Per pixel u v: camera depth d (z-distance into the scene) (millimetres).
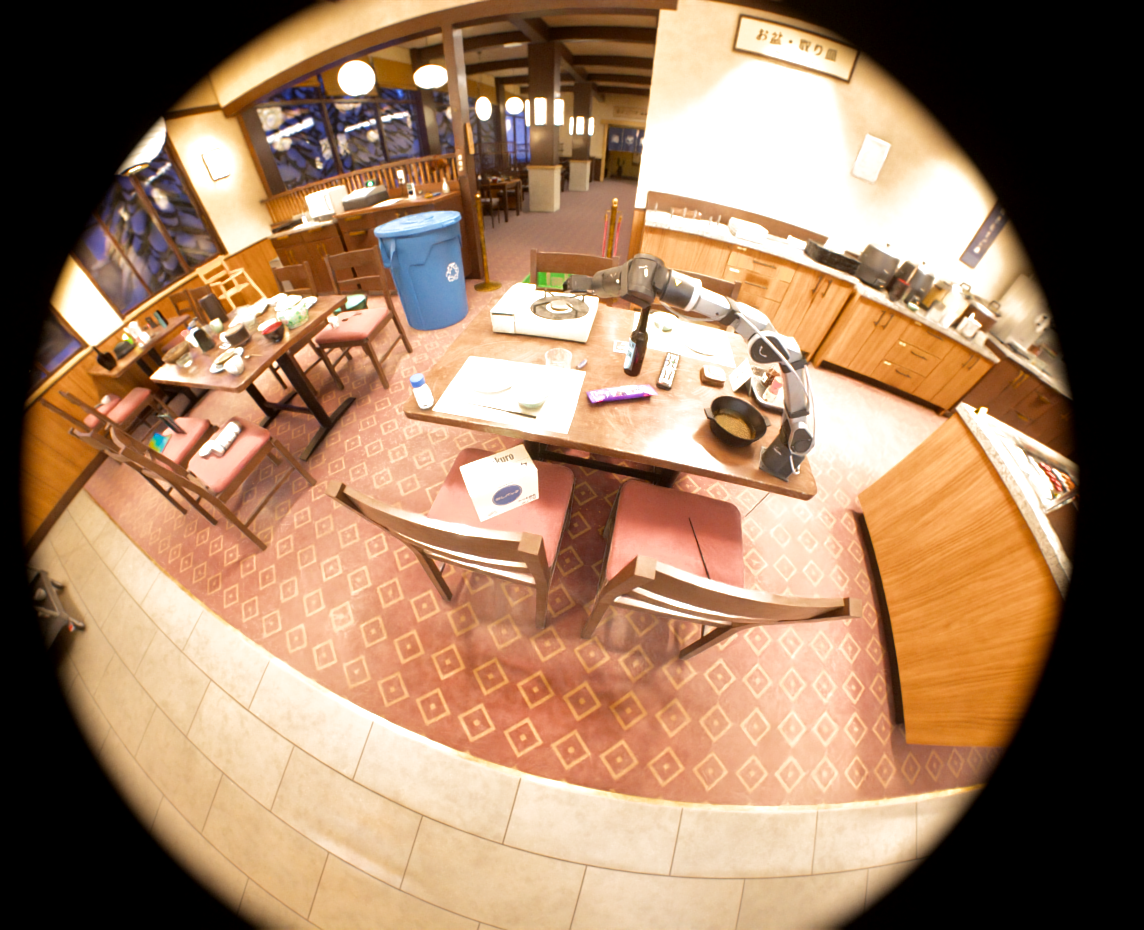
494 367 921
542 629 1164
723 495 1517
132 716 737
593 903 602
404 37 1269
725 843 685
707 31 1012
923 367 1821
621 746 915
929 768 671
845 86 964
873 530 1233
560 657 1103
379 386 2025
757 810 736
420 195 2331
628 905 592
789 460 662
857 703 899
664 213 2099
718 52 1101
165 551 1252
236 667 975
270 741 832
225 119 1621
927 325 1569
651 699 1006
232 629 1066
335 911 517
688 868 650
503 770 869
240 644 1034
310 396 1554
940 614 760
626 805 796
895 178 1250
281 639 1073
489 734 940
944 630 723
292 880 551
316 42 1205
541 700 1013
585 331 967
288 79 1426
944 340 1571
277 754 809
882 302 1620
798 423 575
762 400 824
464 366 940
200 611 1090
